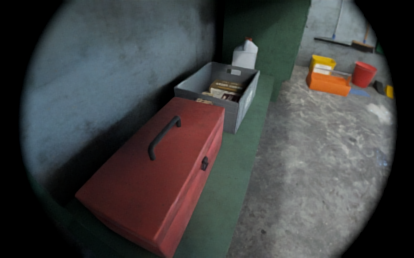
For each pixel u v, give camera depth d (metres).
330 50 1.944
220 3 1.251
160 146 0.415
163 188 0.325
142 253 0.375
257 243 0.582
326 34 1.863
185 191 0.349
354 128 1.137
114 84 0.584
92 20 0.437
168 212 0.287
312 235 0.593
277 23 1.060
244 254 0.552
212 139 0.487
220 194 0.513
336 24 1.750
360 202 0.683
